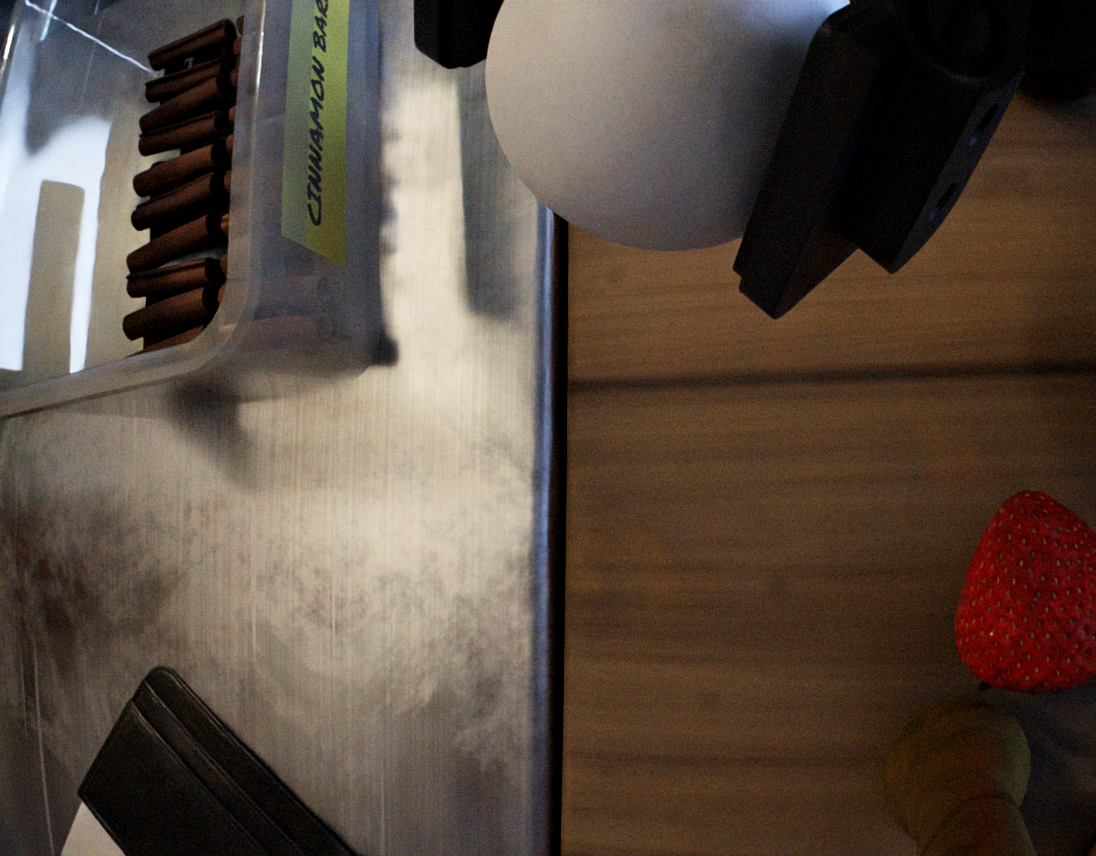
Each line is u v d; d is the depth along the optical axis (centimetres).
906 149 8.3
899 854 19.9
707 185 9.5
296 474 27.1
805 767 21.1
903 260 9.8
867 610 21.1
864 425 21.6
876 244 9.4
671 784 22.2
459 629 24.7
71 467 30.8
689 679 22.4
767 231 9.4
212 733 27.1
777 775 21.3
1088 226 19.9
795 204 8.8
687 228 10.1
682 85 8.8
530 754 23.7
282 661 26.6
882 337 21.6
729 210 9.9
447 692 24.7
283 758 26.3
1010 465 20.2
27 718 30.8
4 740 31.3
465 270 25.8
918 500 20.9
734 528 22.5
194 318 27.0
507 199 25.6
